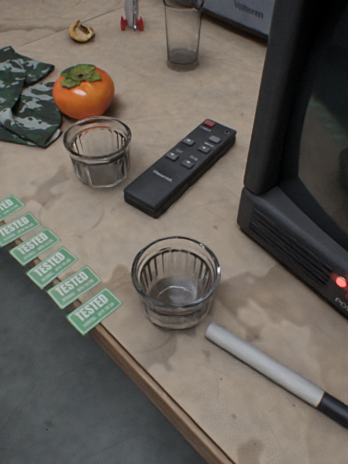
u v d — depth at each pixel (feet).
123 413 3.891
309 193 1.131
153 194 1.447
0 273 4.858
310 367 1.132
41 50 2.198
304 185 1.133
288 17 0.860
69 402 3.949
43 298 4.654
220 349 1.162
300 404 1.071
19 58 2.107
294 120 1.055
